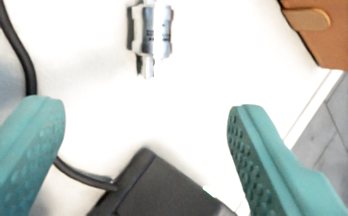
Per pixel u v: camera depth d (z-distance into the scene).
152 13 0.182
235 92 0.281
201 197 0.168
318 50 0.318
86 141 0.205
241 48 0.271
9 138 0.072
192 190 0.175
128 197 0.203
